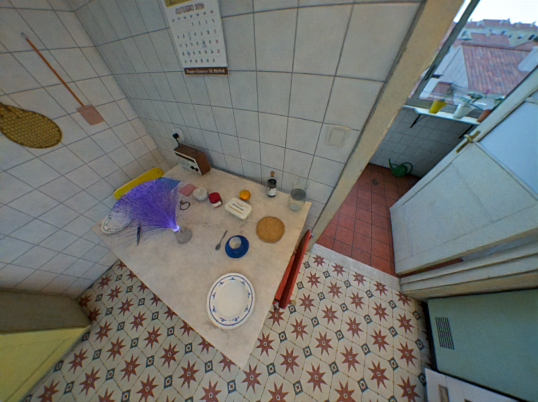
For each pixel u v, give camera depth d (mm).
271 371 836
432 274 895
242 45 453
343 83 408
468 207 793
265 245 655
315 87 450
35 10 542
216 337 437
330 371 827
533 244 501
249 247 649
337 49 360
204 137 901
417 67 306
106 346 894
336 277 1213
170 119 929
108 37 662
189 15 440
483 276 631
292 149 669
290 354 890
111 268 1259
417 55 293
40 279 859
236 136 772
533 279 492
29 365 672
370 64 350
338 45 353
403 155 2052
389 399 729
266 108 582
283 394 767
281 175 826
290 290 493
